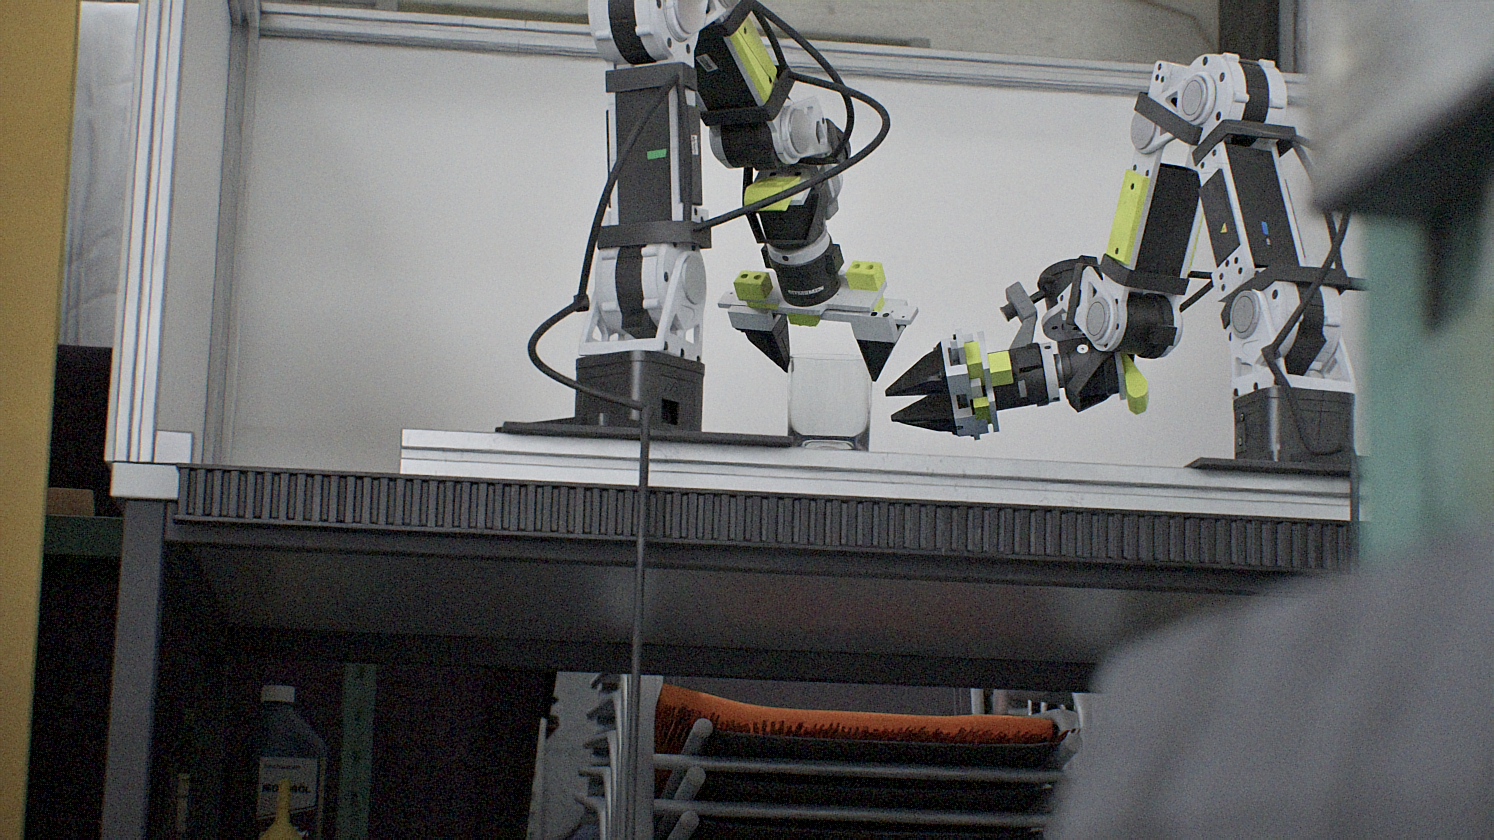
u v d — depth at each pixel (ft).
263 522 7.275
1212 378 11.237
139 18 7.573
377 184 10.938
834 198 9.025
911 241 11.176
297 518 7.292
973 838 11.550
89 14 15.946
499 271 10.939
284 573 8.833
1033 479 7.714
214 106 10.221
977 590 8.747
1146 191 8.807
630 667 10.594
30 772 13.772
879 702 12.935
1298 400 8.026
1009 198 11.261
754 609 9.418
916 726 11.707
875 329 8.992
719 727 11.317
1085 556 7.545
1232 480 7.779
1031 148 11.310
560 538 7.382
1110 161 11.344
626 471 7.565
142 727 7.275
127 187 7.487
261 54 10.971
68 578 12.195
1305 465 7.752
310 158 10.922
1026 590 8.712
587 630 10.212
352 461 10.734
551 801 20.912
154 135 7.544
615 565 7.582
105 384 14.364
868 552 7.474
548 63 11.114
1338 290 8.261
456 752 14.080
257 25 10.876
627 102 8.056
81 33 15.911
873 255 11.146
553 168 11.040
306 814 11.828
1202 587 7.708
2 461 7.139
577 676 21.103
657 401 7.778
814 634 10.123
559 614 9.732
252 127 10.880
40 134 7.214
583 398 7.870
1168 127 8.662
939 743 11.181
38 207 7.200
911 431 11.038
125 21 15.956
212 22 9.913
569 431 7.506
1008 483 7.719
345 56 11.012
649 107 7.845
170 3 7.614
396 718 14.135
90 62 15.897
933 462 7.679
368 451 10.749
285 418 10.730
